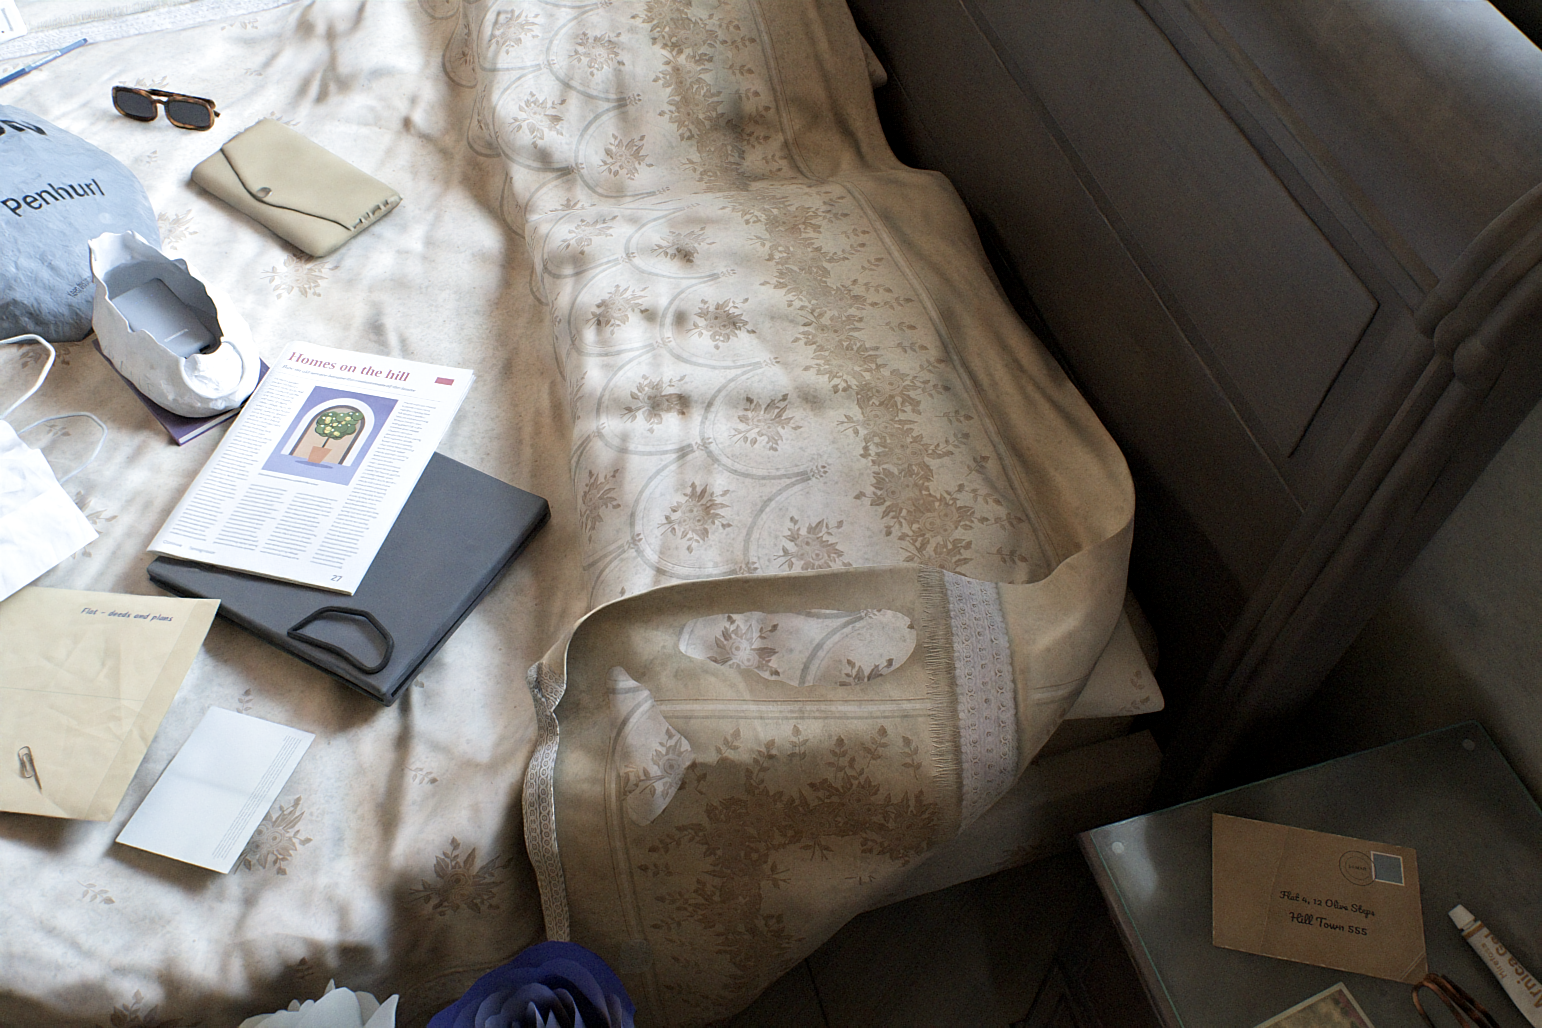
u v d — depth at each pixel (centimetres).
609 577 127.4
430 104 181.7
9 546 135.1
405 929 123.9
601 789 120.0
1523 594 121.5
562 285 151.2
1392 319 104.4
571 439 149.2
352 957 120.8
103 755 124.3
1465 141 96.3
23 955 115.2
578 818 120.7
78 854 122.3
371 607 133.9
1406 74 100.5
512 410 154.6
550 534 143.4
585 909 124.8
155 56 192.1
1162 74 126.0
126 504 146.5
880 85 181.2
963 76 163.2
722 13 176.2
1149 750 148.0
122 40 194.1
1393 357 104.5
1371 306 105.8
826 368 135.4
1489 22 99.8
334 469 144.1
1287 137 111.5
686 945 126.8
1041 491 131.8
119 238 152.5
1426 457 101.0
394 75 182.7
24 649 132.8
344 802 126.5
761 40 175.8
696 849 120.6
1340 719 153.0
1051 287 151.7
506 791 122.3
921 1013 165.6
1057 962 137.8
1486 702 129.4
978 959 169.6
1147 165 130.6
